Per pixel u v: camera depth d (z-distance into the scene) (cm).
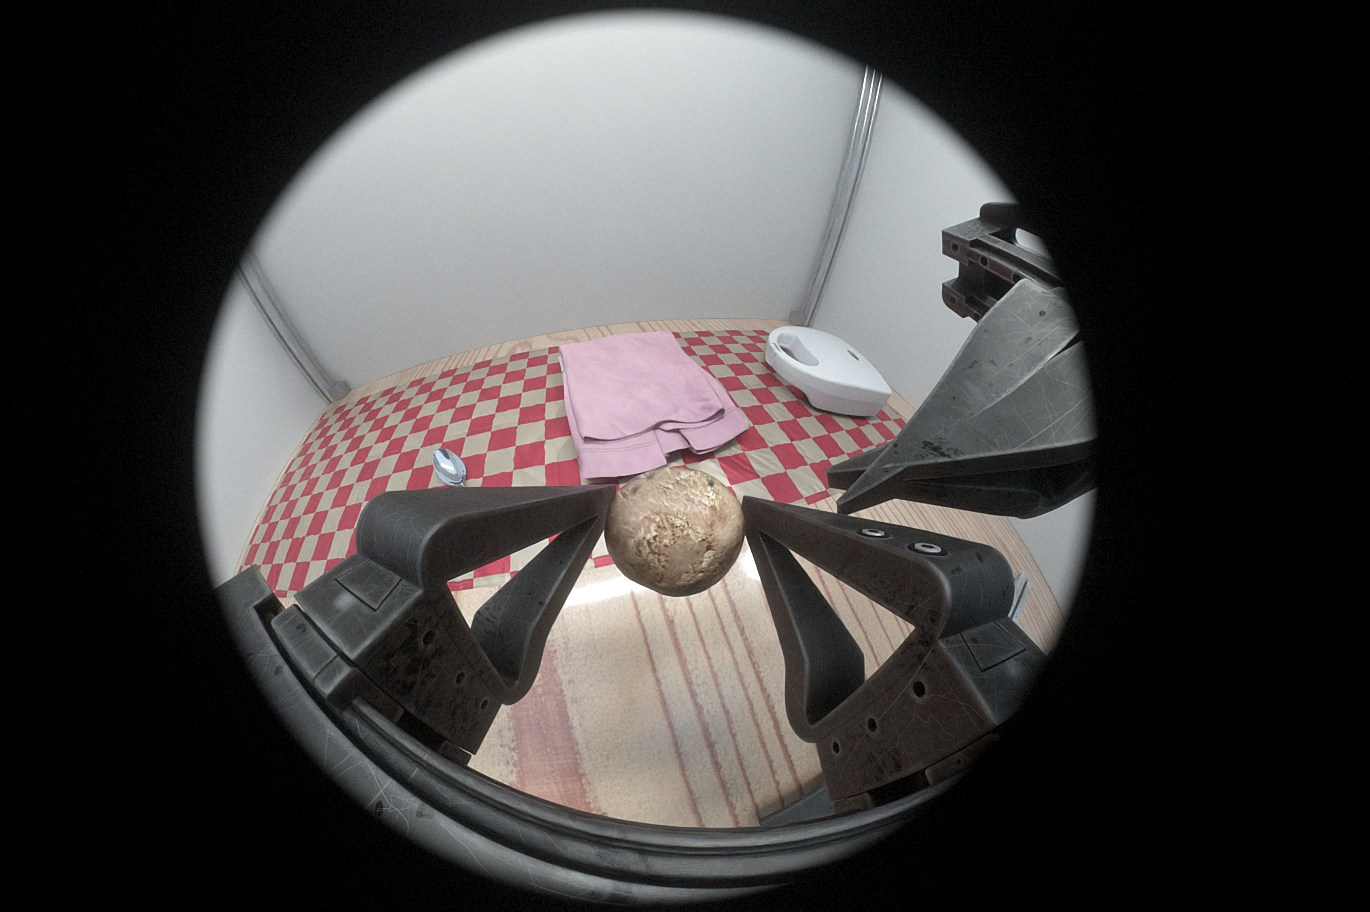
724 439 31.4
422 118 14.6
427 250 32.7
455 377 44.5
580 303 52.5
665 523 7.1
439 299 40.9
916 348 38.9
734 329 59.6
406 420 36.2
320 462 29.3
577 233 40.5
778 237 48.0
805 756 11.6
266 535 18.5
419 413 37.3
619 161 31.2
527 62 13.1
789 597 5.5
